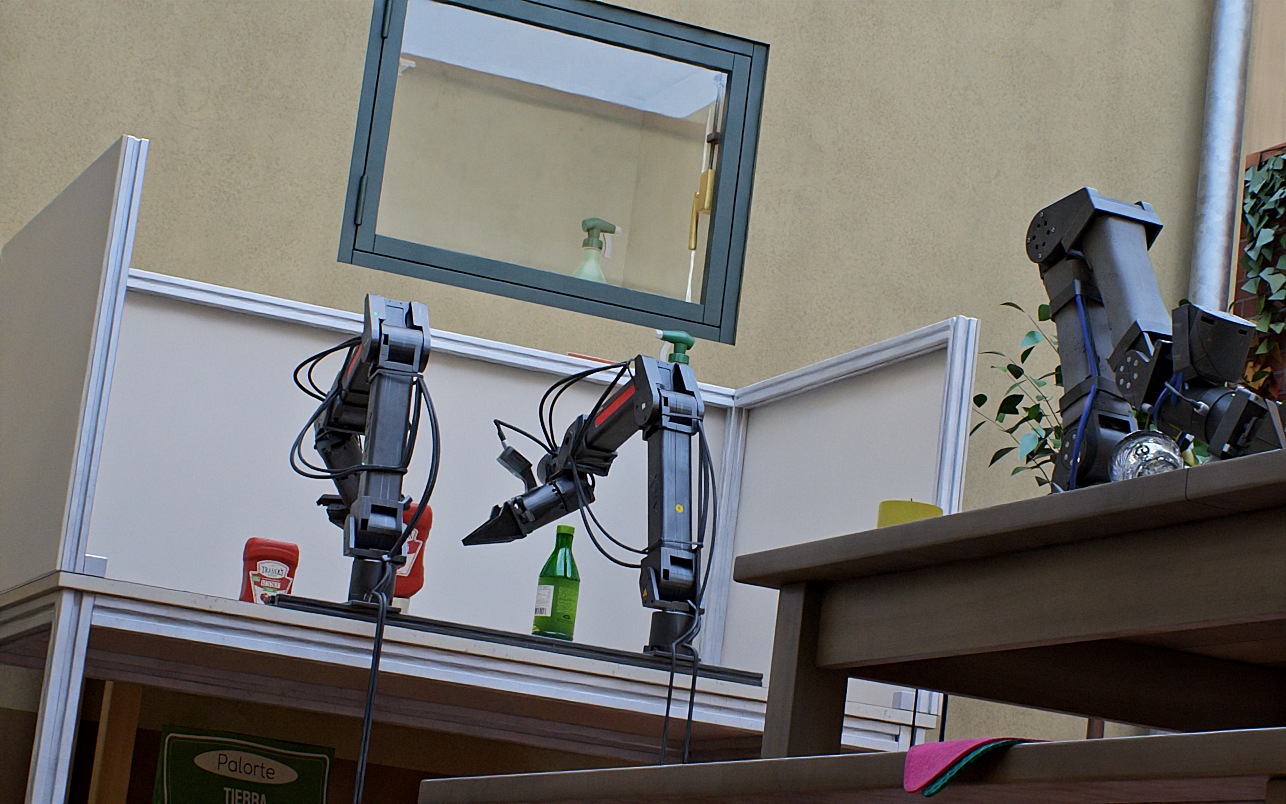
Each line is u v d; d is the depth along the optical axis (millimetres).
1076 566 2892
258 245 5588
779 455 5178
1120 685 3532
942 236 6156
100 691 5373
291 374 5059
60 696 4031
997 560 3030
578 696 4294
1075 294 3345
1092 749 1976
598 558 5222
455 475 5144
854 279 6065
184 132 5558
